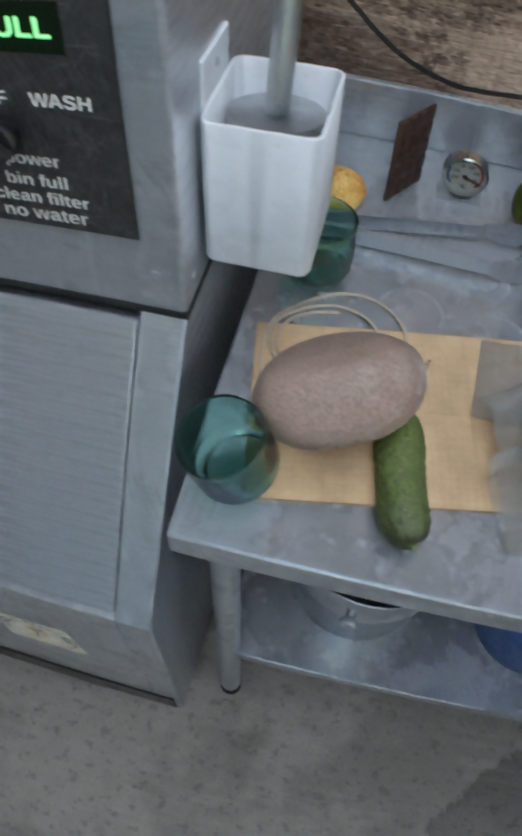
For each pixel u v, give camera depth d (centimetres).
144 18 40.1
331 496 65.9
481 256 79.3
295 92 58.6
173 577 87.1
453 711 137.5
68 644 101.6
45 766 130.6
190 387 72.5
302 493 66.0
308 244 59.6
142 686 116.5
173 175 50.8
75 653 106.8
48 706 137.0
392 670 111.1
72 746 133.0
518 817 125.7
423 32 84.6
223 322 81.9
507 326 77.6
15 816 125.1
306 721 136.6
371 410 58.2
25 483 76.1
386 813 127.0
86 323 67.1
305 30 89.1
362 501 65.6
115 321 66.4
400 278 81.0
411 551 63.5
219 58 52.1
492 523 65.0
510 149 90.5
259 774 131.0
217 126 51.3
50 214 56.7
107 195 53.4
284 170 53.3
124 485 73.9
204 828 125.4
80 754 132.2
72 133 48.9
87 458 73.1
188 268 60.7
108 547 77.2
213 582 83.1
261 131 50.8
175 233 55.8
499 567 62.7
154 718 136.5
